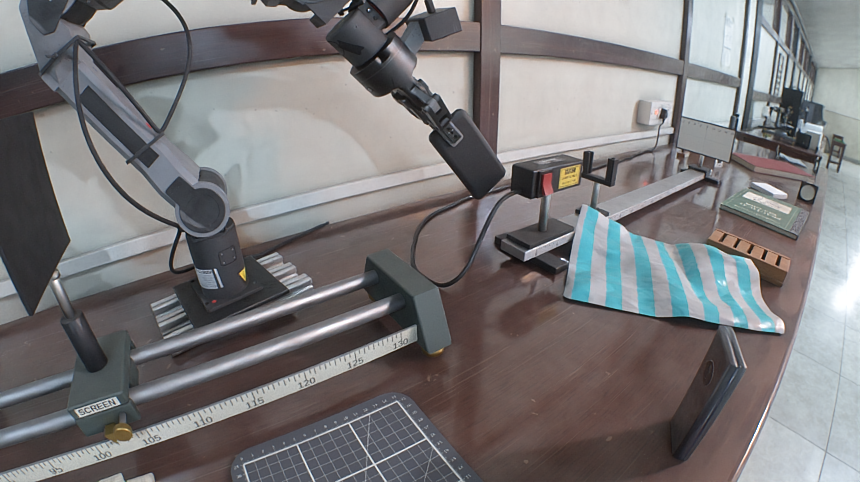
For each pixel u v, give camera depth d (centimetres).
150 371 35.7
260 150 61.3
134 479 23.3
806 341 144.9
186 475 25.4
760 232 66.6
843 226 279.9
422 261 58.0
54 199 23.6
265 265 53.8
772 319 39.6
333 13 37.7
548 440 30.0
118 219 50.5
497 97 83.4
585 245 58.9
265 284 47.5
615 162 59.4
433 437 30.6
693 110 160.7
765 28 214.4
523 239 56.2
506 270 55.5
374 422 32.0
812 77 635.0
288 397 34.5
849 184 446.1
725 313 41.4
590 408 32.8
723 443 26.7
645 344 40.0
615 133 122.3
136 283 51.6
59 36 23.3
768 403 29.6
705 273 50.0
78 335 22.8
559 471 27.2
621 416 31.5
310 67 60.5
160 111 49.0
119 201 49.7
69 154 42.3
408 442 30.2
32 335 37.9
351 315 35.9
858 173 544.9
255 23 50.5
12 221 16.0
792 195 91.2
